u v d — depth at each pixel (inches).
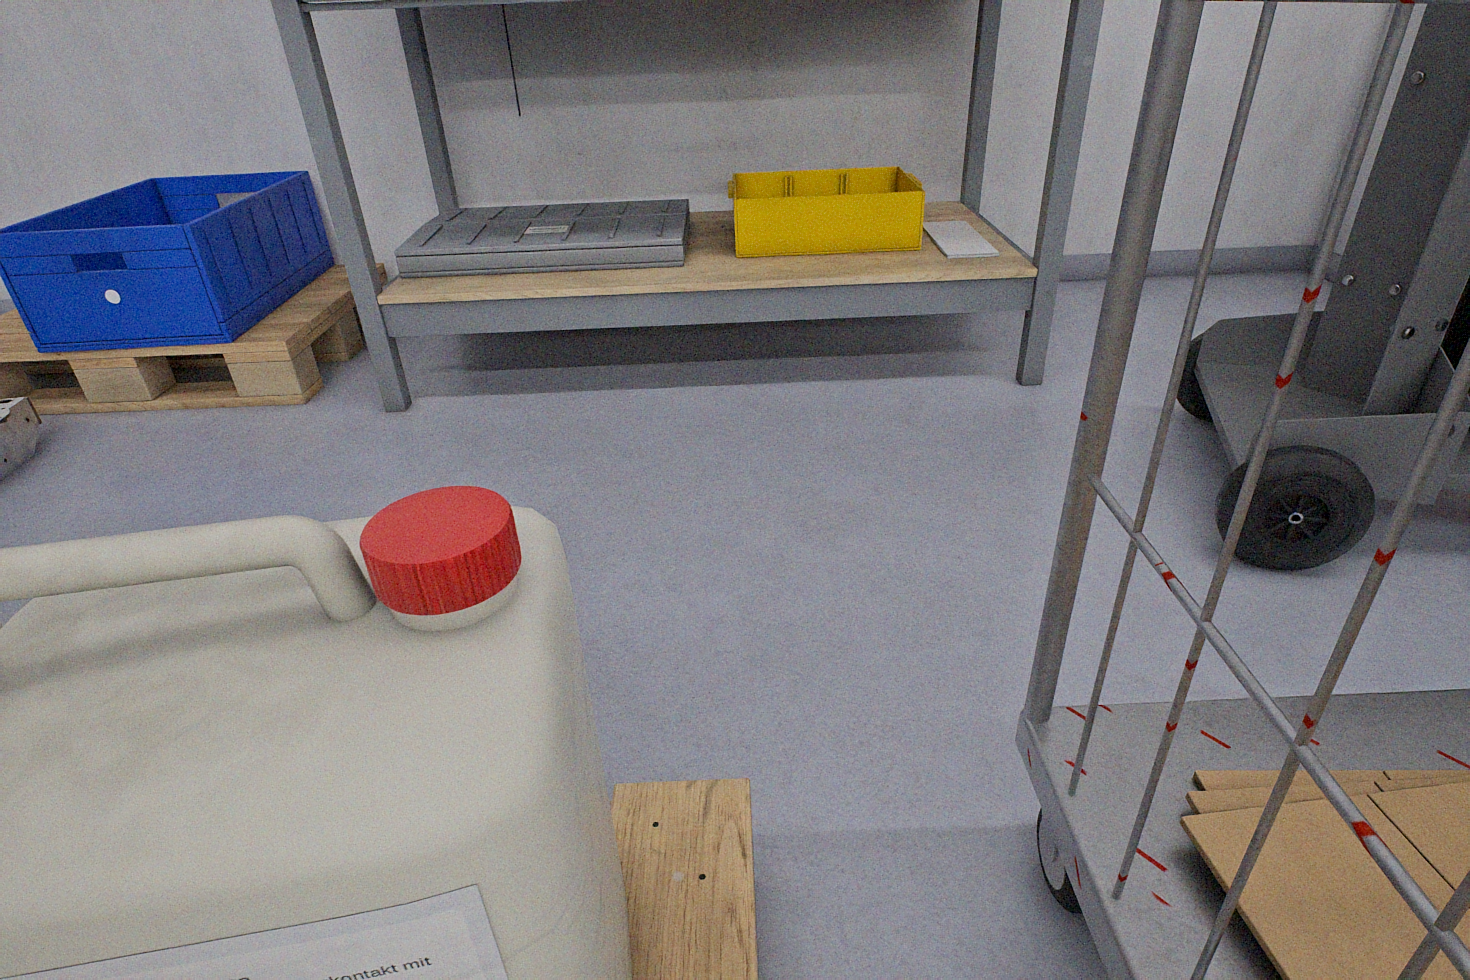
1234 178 88.66
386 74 81.58
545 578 16.09
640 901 24.88
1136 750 28.03
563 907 14.23
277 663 13.87
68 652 14.75
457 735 12.71
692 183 87.53
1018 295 66.03
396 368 67.85
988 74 78.70
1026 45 81.70
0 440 61.72
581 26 79.90
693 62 81.72
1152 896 23.56
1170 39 18.41
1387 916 21.85
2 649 15.41
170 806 11.87
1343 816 14.18
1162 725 28.93
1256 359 58.77
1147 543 20.88
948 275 64.74
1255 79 15.97
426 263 67.92
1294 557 45.79
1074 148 60.12
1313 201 90.11
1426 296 43.11
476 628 14.40
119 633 15.02
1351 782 25.88
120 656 14.42
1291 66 83.27
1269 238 92.04
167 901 11.43
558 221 73.22
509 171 86.47
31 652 15.05
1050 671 27.91
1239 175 88.52
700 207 88.81
